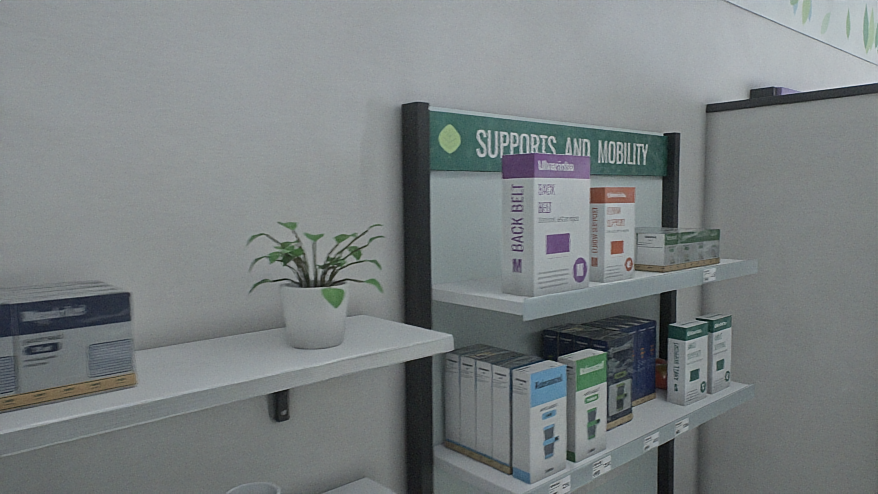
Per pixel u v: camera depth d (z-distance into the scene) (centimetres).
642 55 168.7
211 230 93.5
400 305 118.2
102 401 65.6
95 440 84.8
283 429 103.3
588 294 111.8
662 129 177.8
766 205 183.2
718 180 193.0
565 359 115.1
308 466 106.8
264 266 99.4
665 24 175.5
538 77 141.0
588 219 114.4
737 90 207.7
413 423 118.1
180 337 91.3
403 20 115.0
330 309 86.0
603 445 120.6
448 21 122.3
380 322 104.9
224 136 94.0
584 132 148.3
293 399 104.2
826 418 175.3
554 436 110.1
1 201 76.5
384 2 112.0
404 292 118.7
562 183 108.2
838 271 170.8
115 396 67.1
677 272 136.4
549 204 106.0
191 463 93.5
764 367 186.5
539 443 107.5
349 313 110.6
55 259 80.5
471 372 115.7
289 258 84.7
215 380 72.4
